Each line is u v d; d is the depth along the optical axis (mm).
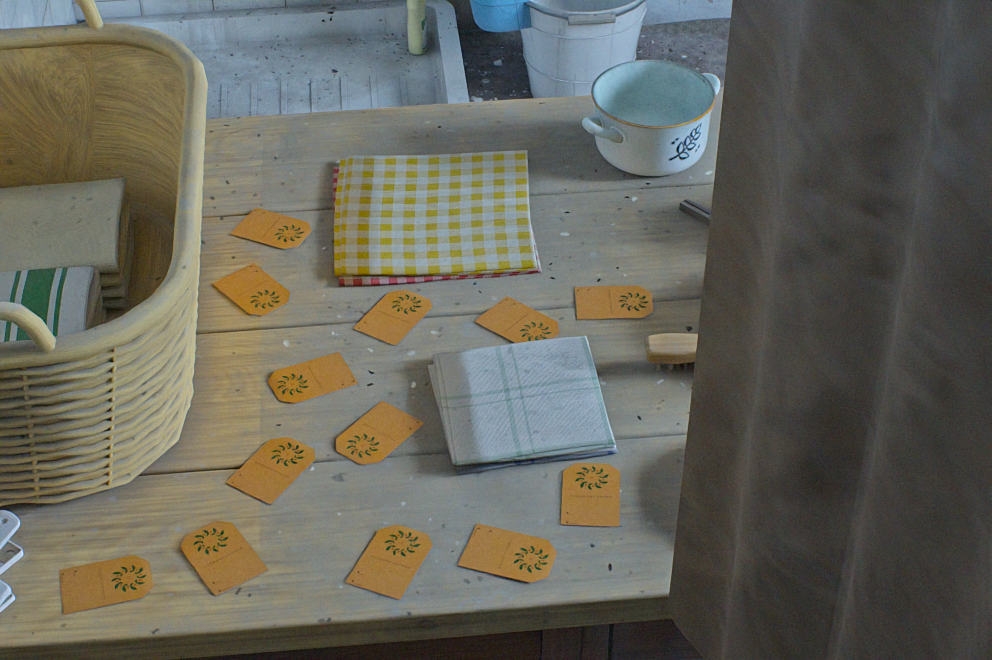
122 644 1403
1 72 1743
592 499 1512
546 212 1833
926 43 677
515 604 1425
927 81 681
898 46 698
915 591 724
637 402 1608
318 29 3595
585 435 1558
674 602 1298
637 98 1944
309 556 1465
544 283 1742
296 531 1487
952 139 619
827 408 839
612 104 1931
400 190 1850
